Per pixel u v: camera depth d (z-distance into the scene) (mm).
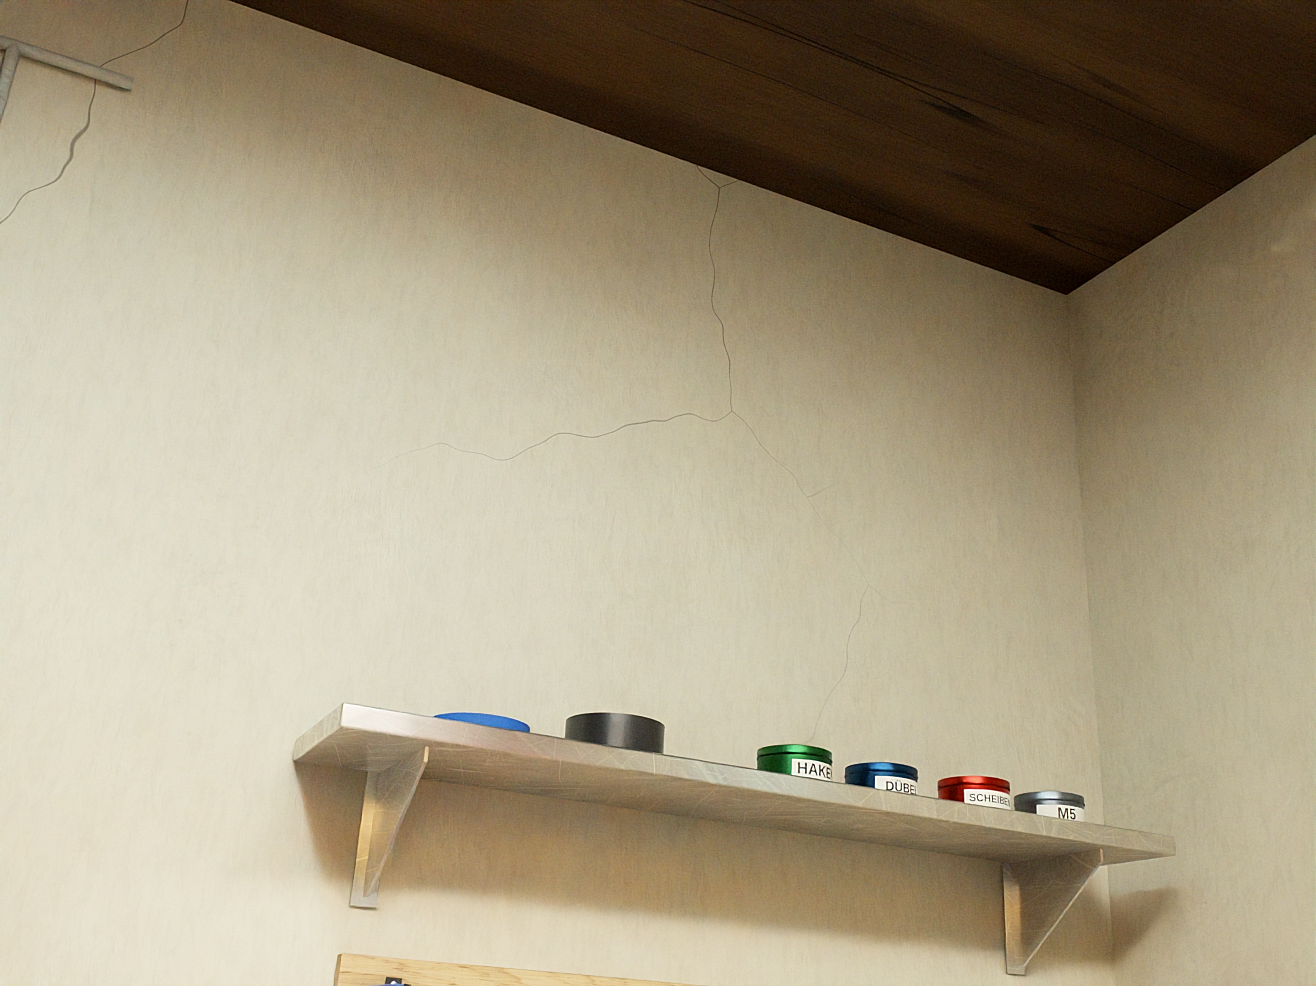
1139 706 1996
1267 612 1826
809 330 2065
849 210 2158
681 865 1689
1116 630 2071
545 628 1711
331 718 1382
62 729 1428
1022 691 2021
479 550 1705
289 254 1721
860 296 2134
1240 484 1915
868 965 1759
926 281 2210
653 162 2036
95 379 1561
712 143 2022
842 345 2085
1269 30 1748
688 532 1851
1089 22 1753
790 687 1843
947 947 1821
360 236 1775
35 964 1348
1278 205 1963
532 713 1666
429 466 1712
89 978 1365
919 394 2123
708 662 1799
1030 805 1803
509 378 1805
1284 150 1965
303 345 1689
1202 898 1821
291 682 1549
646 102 1945
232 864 1459
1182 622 1956
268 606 1565
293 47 1822
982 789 1727
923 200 2123
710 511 1878
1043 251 2233
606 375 1875
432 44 1858
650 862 1672
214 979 1415
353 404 1694
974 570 2056
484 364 1795
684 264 1999
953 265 2250
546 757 1431
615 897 1637
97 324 1583
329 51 1845
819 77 1876
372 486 1669
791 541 1923
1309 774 1714
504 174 1908
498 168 1907
